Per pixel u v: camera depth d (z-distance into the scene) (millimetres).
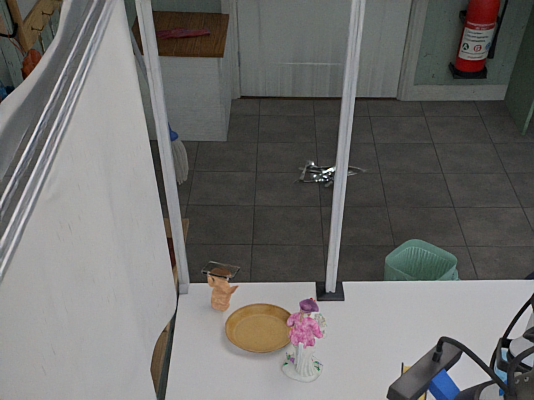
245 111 3755
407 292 1495
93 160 801
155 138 3492
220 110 3375
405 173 3300
